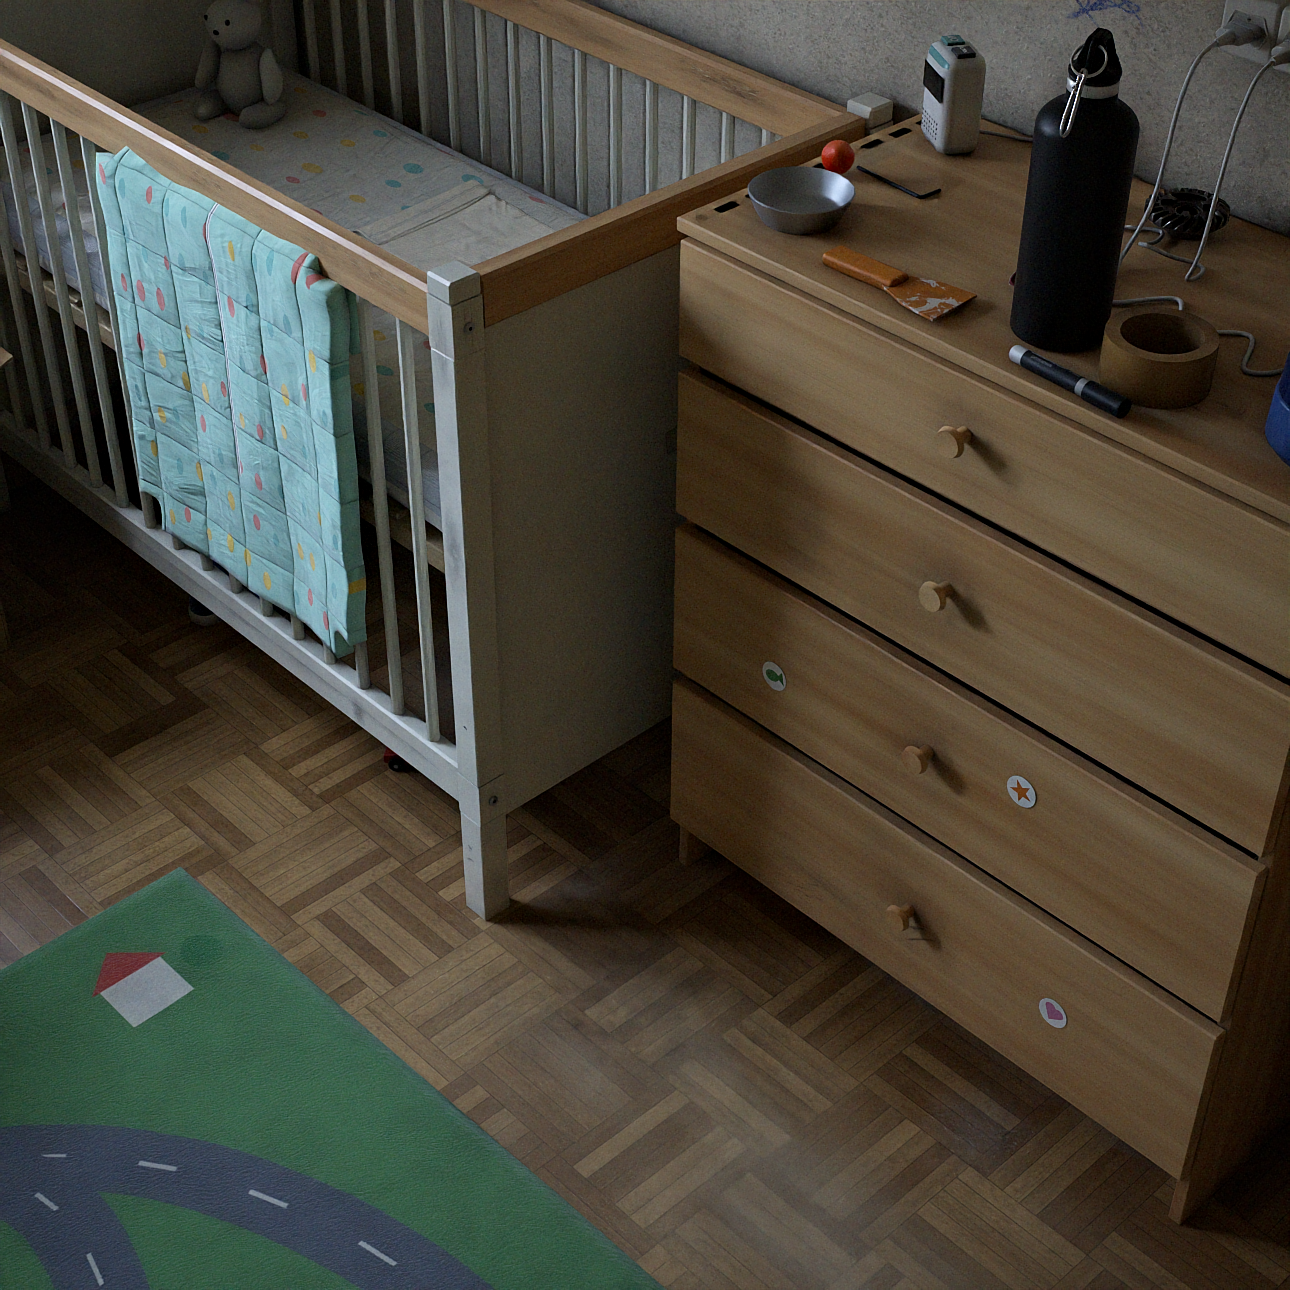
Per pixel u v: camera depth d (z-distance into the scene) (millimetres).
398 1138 2320
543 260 2145
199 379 2539
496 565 2324
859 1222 2248
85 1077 2393
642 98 2768
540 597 2404
